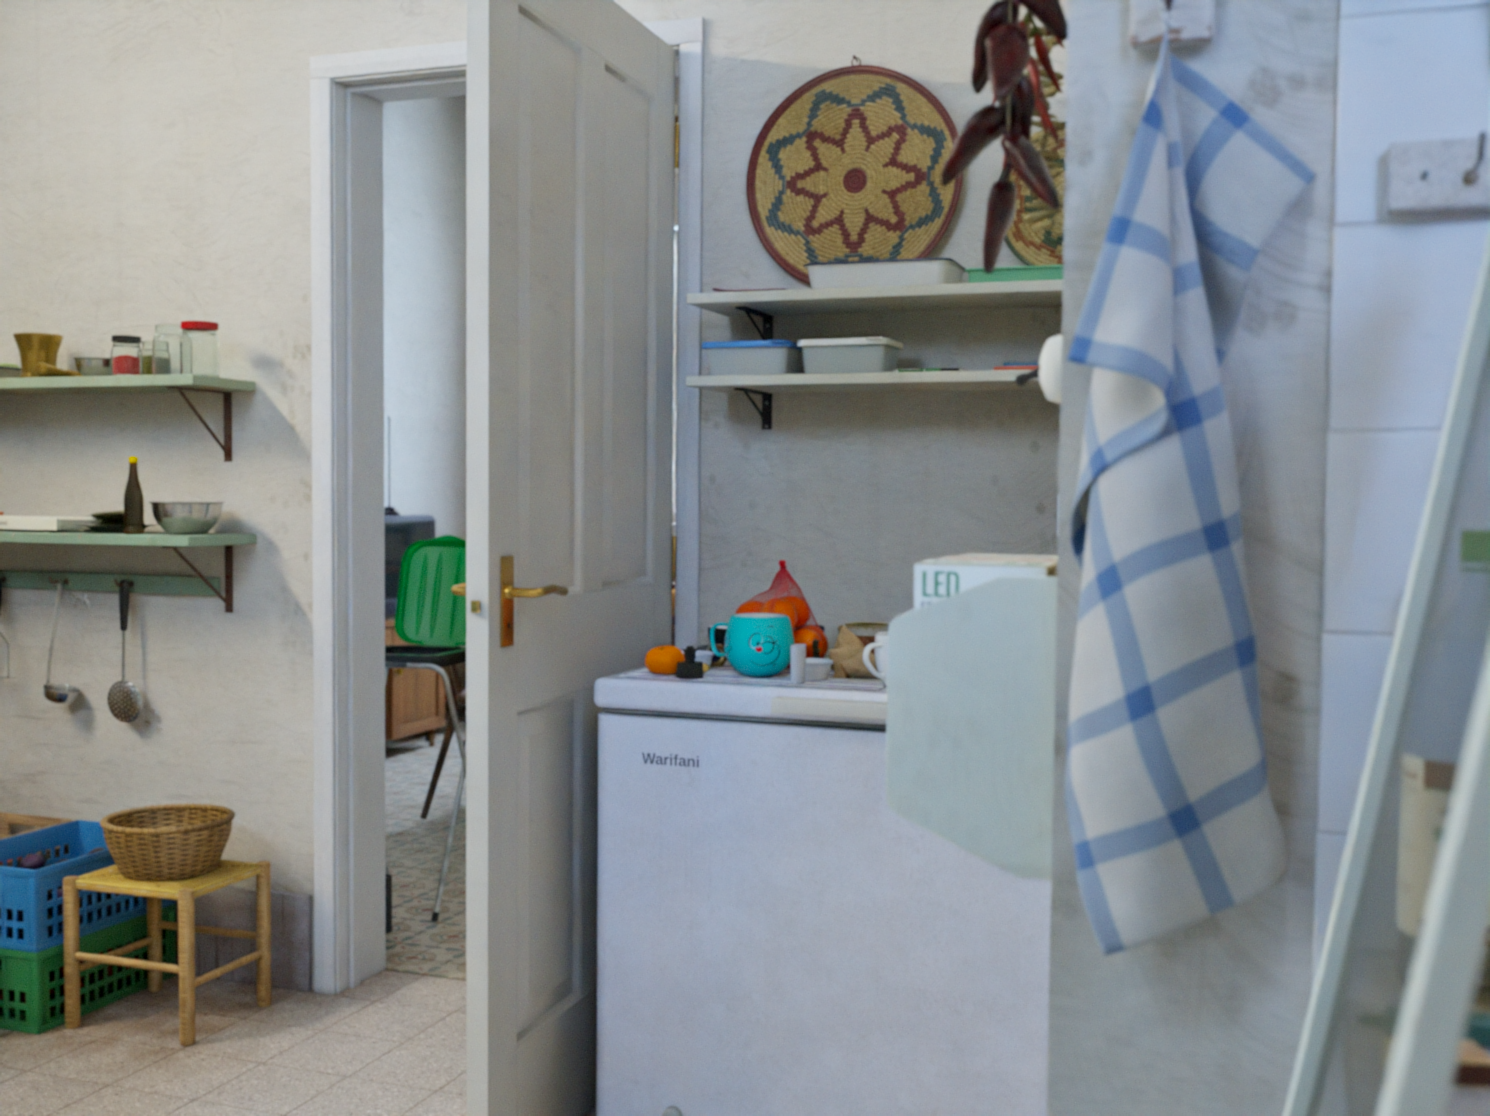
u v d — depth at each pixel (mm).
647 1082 2697
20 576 3858
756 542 3214
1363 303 1137
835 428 3146
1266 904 1186
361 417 3644
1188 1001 1209
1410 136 1121
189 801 3737
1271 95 1159
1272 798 1181
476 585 2480
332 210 3524
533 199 2604
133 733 3785
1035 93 1331
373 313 3680
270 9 3557
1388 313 1132
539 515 2657
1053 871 1240
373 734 3727
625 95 2988
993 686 1273
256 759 3665
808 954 2585
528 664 2622
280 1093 3016
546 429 2675
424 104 7736
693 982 2659
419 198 7715
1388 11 1122
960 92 3028
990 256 1308
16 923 3332
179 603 3720
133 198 3712
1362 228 1135
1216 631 1111
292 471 3594
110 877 3367
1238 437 1178
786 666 2726
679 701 2640
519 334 2580
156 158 3684
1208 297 1168
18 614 3891
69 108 3765
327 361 3535
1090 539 1152
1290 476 1166
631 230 3024
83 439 3796
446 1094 3018
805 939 2586
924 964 2518
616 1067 2716
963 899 2491
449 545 4606
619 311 2975
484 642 2480
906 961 2528
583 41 2775
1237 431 1178
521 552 2605
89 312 3772
